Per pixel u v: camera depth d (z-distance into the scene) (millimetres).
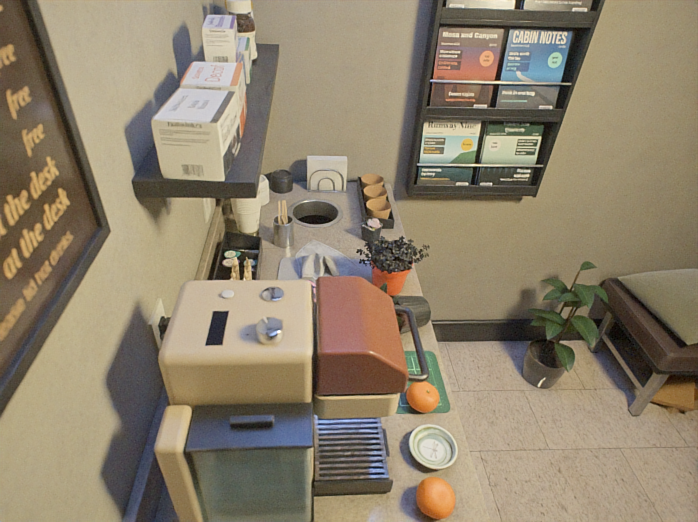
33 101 480
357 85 1642
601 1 1454
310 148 1775
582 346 2489
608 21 1569
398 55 1590
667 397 2159
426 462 927
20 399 474
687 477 1940
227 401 684
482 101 1636
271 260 1438
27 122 469
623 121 1788
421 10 1512
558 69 1609
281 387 672
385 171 1853
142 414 822
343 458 890
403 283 1327
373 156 1810
